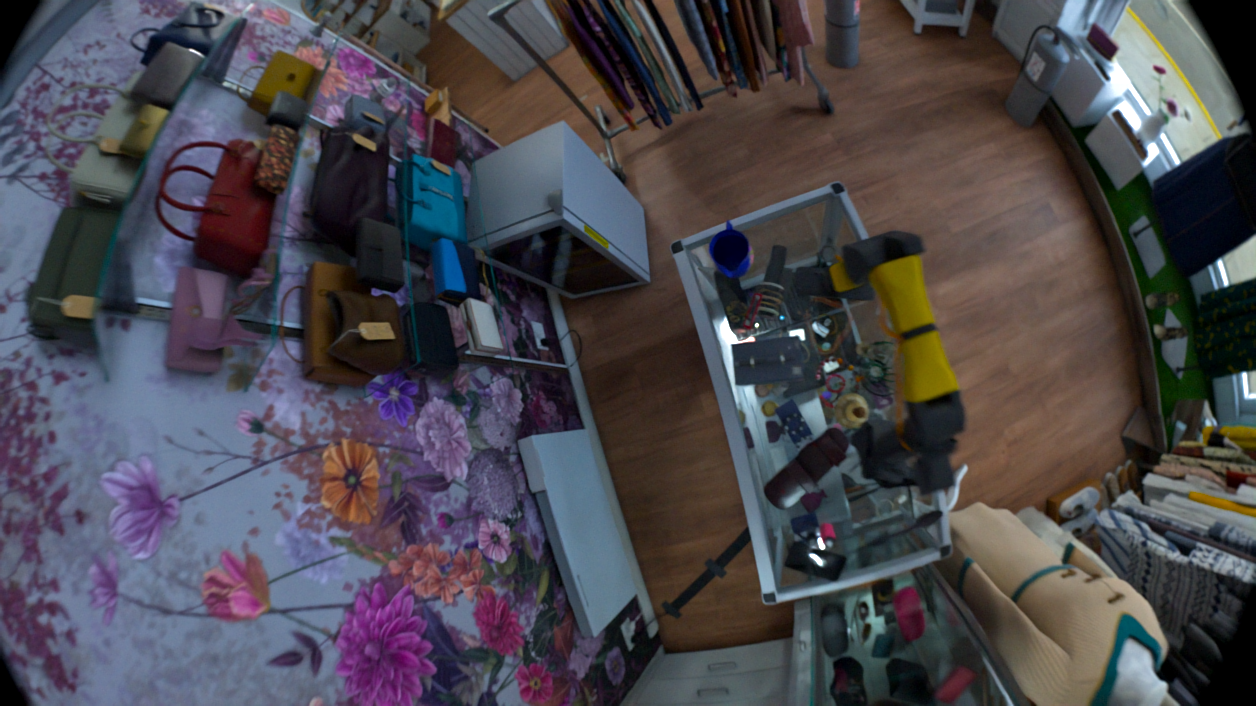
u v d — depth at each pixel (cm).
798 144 170.6
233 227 52.1
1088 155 76.6
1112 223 73.2
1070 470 94.0
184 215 51.7
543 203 128.8
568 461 159.2
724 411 92.6
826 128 163.8
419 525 95.5
